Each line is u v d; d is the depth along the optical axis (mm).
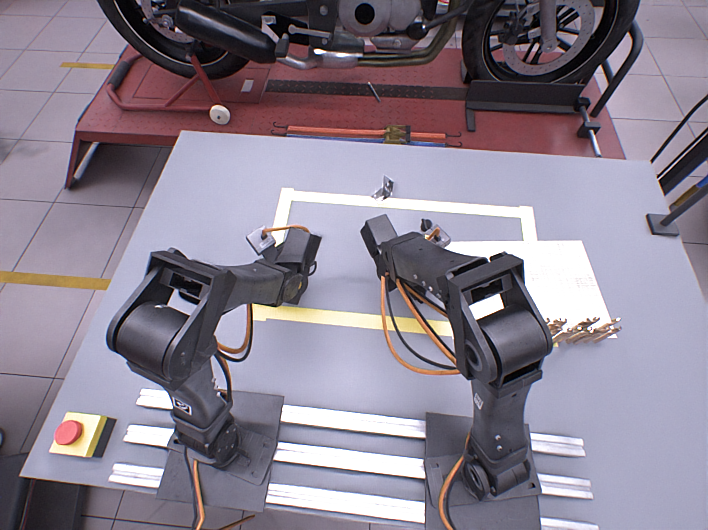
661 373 764
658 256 899
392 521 647
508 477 522
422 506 632
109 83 1670
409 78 1710
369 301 852
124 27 1454
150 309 383
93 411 743
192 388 431
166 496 639
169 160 1079
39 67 2623
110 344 377
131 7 1437
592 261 895
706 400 737
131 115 1612
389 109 1607
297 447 679
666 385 752
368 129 1548
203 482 649
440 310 603
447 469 645
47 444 715
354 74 1730
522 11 1286
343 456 671
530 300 395
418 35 1302
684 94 2382
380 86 1684
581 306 837
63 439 647
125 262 912
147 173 2115
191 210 988
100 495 1348
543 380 760
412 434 687
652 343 795
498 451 493
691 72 2491
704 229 1875
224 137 1122
